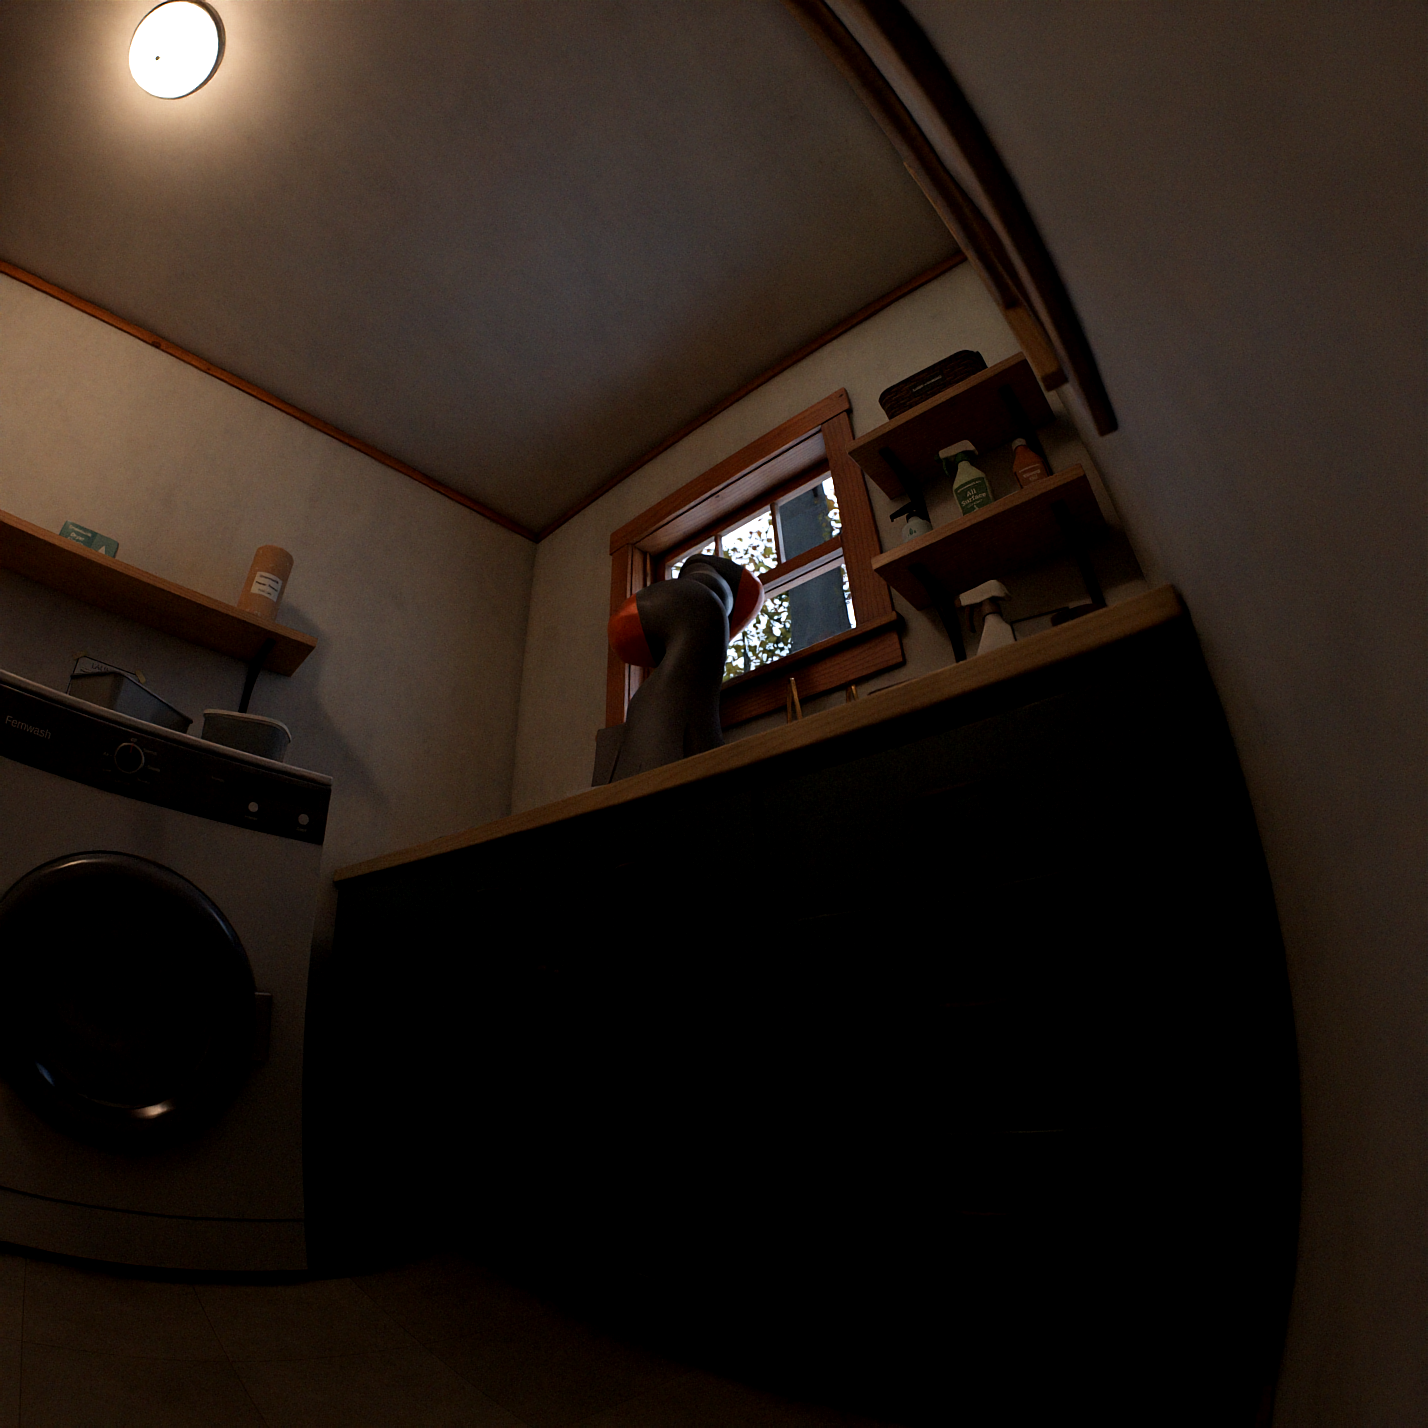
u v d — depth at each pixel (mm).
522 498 2663
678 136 1397
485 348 1979
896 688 720
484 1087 1006
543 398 2197
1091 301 298
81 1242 473
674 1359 647
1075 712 586
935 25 197
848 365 1884
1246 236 85
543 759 2283
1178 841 498
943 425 1380
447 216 1541
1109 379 392
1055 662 605
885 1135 559
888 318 1832
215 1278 621
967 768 647
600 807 998
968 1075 533
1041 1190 443
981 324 1579
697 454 2259
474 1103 1011
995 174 307
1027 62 135
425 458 2405
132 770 857
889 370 1760
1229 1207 328
